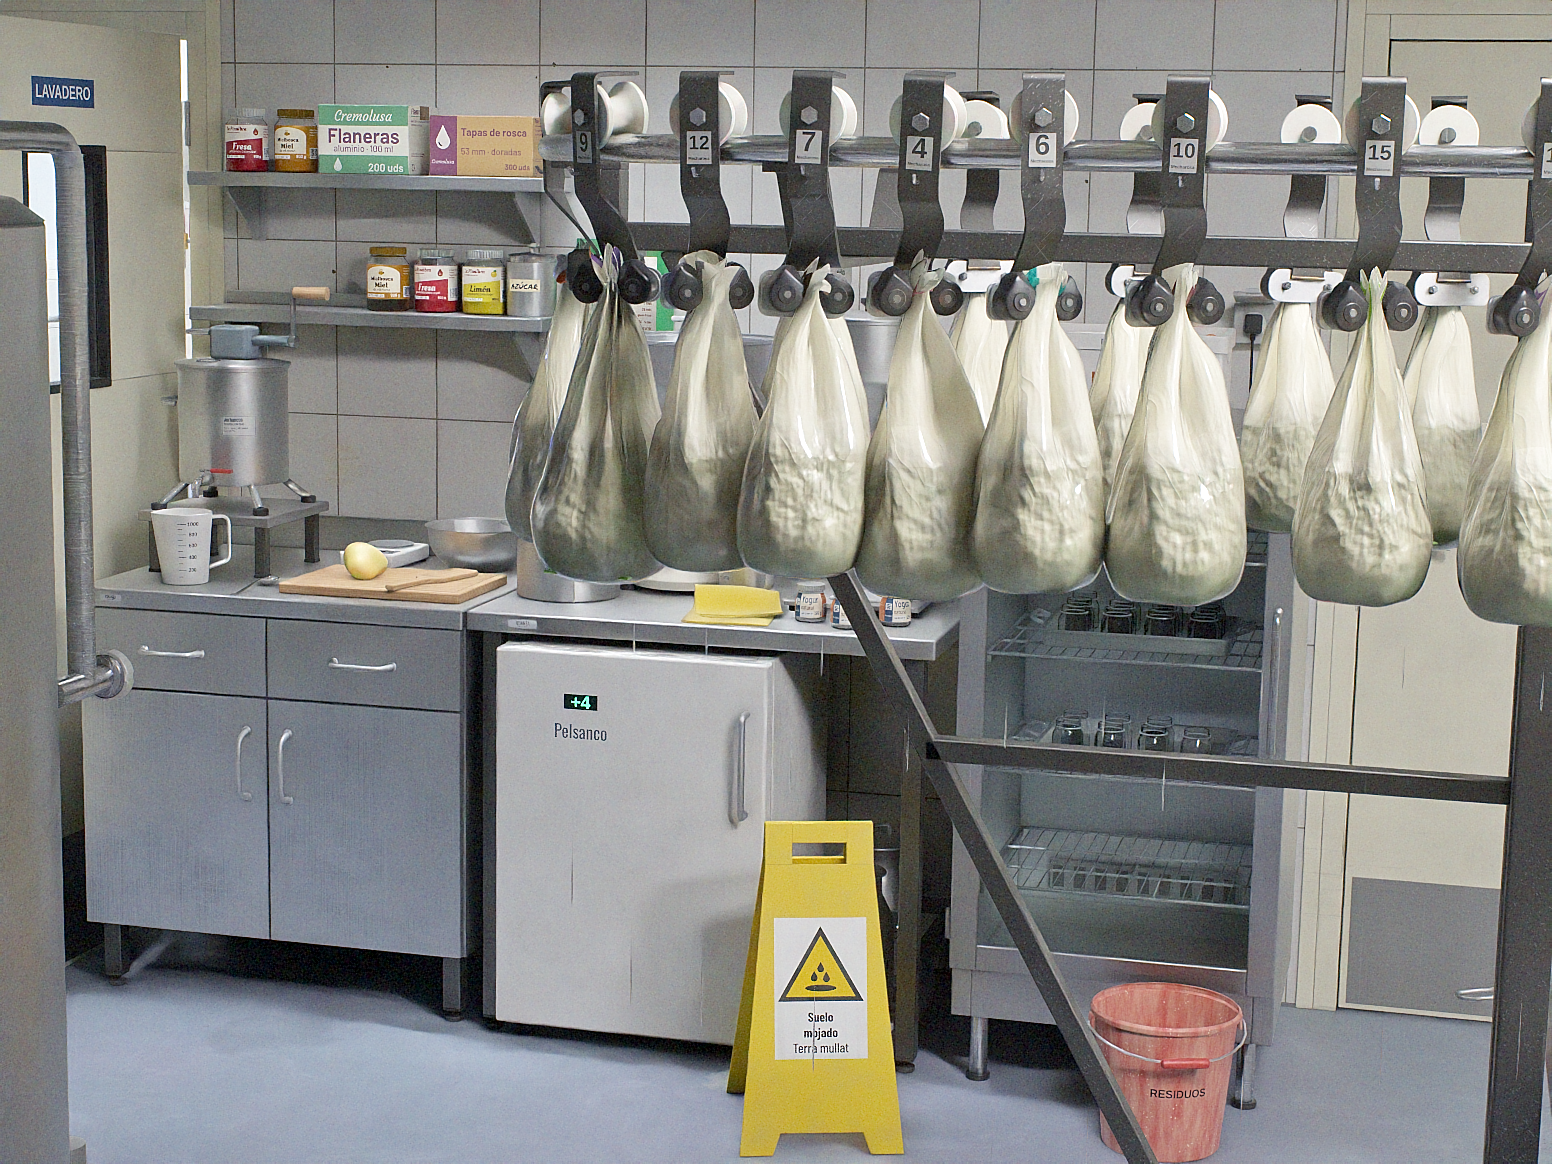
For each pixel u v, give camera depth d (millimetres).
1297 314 2841
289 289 5914
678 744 5043
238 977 5629
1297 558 2322
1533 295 2258
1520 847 2531
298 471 5976
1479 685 5361
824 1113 4672
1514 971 2551
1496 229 5218
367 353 5888
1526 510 2234
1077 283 5451
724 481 2450
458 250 5795
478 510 5876
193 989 5541
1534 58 5151
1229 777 2646
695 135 2410
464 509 5884
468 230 5782
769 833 4718
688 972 5109
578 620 5109
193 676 5346
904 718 2725
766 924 4700
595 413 2528
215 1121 4780
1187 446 2334
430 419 5874
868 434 3003
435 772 5238
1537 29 5136
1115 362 2878
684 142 2414
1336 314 2288
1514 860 2534
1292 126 2817
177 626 5338
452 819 5244
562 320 2789
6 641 3191
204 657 5333
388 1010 5427
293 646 5277
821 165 2382
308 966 5715
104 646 5389
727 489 2452
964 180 5480
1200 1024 4831
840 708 5725
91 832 5463
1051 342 2359
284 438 5613
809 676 5314
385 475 5922
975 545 2370
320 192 5859
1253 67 5293
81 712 5649
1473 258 2506
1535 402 2245
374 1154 4634
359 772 5282
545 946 5180
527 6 5669
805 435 2390
